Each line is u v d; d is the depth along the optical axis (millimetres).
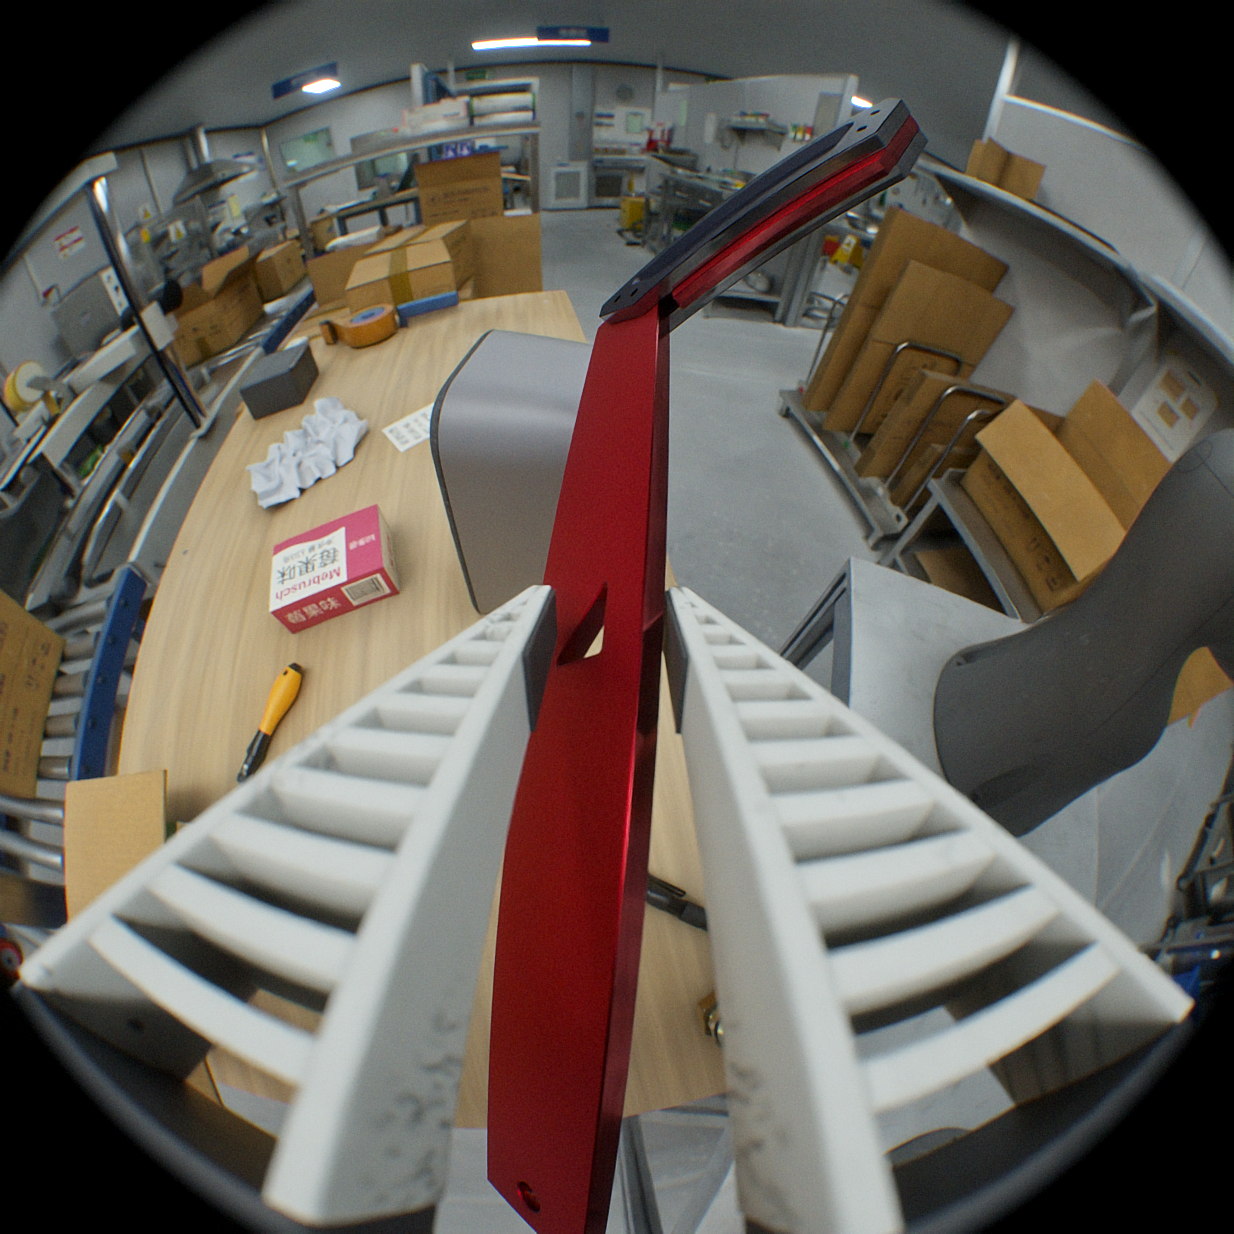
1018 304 882
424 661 61
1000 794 313
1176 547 127
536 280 1436
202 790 285
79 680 399
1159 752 1009
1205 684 471
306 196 3123
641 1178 297
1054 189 466
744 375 1966
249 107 1182
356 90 2041
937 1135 149
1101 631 208
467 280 1198
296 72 965
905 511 1294
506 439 213
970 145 1955
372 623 387
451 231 963
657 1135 556
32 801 266
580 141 3528
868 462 1306
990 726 320
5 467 553
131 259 316
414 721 51
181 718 316
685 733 68
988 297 873
